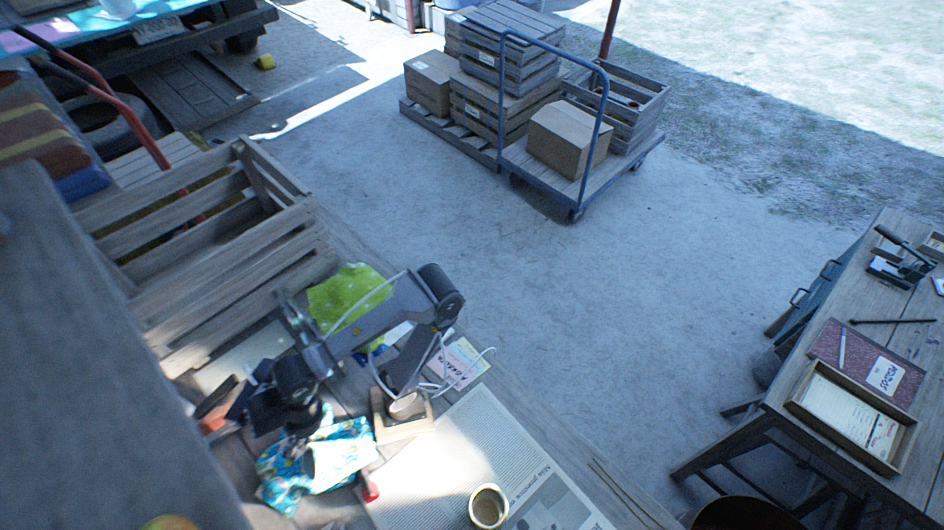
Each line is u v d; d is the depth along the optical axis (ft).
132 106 8.305
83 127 8.644
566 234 8.281
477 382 3.539
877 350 3.884
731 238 8.171
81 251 2.283
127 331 1.986
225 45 13.116
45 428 1.726
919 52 12.227
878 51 12.322
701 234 8.241
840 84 11.348
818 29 13.213
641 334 6.955
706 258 7.885
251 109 11.000
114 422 1.734
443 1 12.556
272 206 4.574
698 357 6.698
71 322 2.019
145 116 8.321
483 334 6.994
